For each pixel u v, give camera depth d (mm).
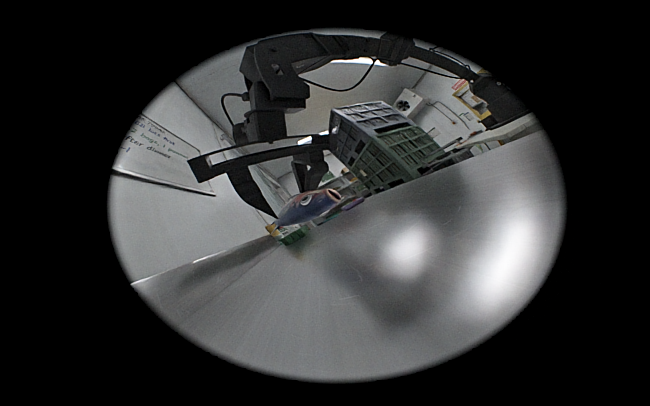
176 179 228
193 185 309
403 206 150
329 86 1191
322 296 55
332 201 85
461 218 54
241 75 445
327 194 85
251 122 76
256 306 62
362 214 263
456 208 66
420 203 122
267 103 63
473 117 1246
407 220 102
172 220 172
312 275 91
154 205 129
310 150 123
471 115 1244
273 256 329
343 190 4147
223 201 481
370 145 1362
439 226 63
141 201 92
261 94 54
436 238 55
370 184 2180
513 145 53
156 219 124
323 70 799
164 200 166
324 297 53
